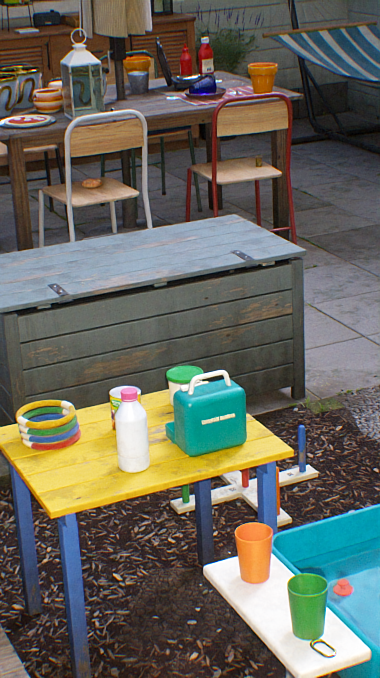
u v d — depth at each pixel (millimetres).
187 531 3587
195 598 3260
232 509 3695
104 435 3008
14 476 3069
